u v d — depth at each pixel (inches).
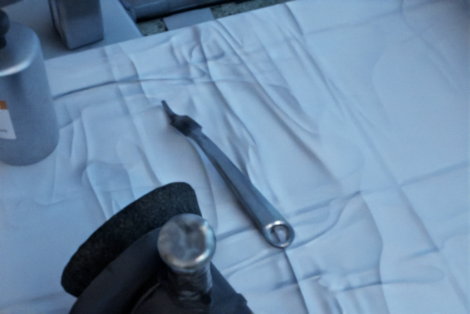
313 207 35.61
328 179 36.55
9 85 32.51
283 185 36.28
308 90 39.80
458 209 35.75
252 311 29.70
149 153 37.17
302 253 34.17
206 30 41.96
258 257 34.00
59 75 39.84
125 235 28.07
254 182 36.34
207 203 35.58
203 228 23.21
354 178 36.63
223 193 35.93
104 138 37.63
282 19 42.69
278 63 40.86
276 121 38.54
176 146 37.46
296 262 33.90
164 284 27.42
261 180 36.42
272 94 39.58
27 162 36.29
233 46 41.44
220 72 40.37
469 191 36.36
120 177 36.31
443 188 36.42
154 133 37.89
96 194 35.71
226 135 37.94
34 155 36.12
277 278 33.42
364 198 35.97
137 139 37.65
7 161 36.26
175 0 80.66
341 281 33.41
